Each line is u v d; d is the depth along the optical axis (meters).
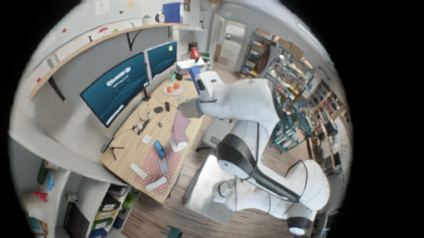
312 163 0.106
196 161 1.509
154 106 0.996
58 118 0.304
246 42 1.840
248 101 0.143
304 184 0.101
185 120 0.481
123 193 0.844
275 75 2.026
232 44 4.188
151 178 0.685
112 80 0.467
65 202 0.385
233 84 0.167
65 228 0.286
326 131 0.822
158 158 0.753
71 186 0.464
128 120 0.917
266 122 0.156
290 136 1.173
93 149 0.668
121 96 0.602
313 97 1.342
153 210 1.182
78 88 0.364
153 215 1.149
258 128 0.172
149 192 0.642
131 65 0.530
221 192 0.574
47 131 0.245
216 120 1.276
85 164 0.475
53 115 0.263
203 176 0.771
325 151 0.781
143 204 1.212
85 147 0.582
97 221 0.523
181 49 1.185
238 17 1.152
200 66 0.246
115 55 0.472
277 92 0.113
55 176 0.236
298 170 0.132
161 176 0.694
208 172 0.785
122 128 0.875
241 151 0.160
